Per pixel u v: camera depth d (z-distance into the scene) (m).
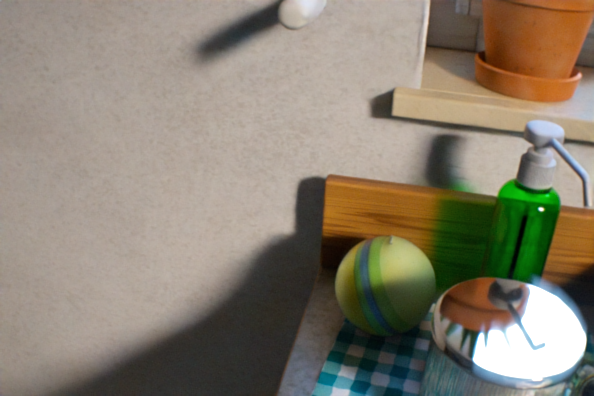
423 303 0.439
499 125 0.468
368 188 0.508
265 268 0.622
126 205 0.627
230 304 0.657
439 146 0.515
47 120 0.601
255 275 0.629
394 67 0.491
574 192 0.503
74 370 0.787
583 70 0.577
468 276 0.524
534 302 0.356
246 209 0.593
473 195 0.499
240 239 0.612
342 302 0.453
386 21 0.475
